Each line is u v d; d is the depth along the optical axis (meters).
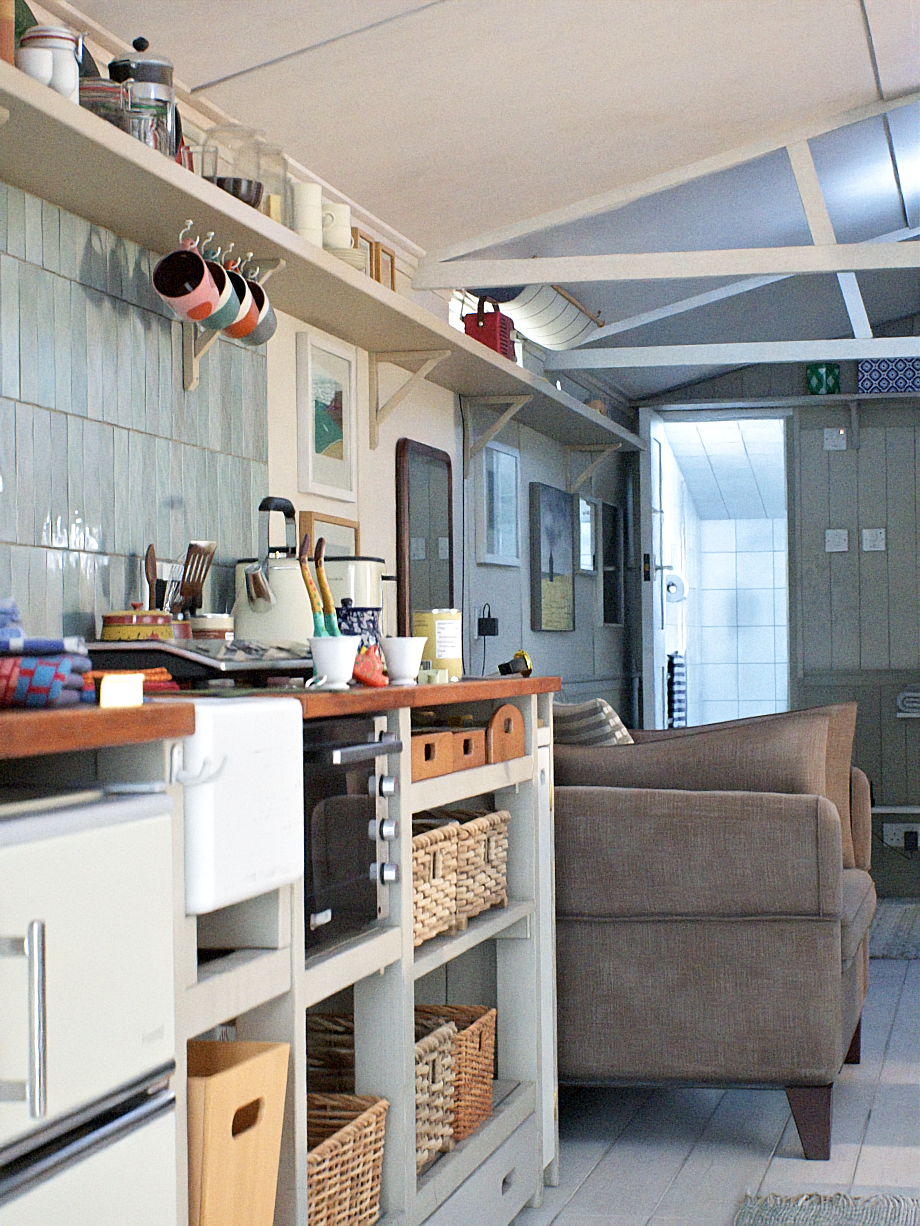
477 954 4.345
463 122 4.980
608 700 8.996
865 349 7.635
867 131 6.129
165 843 2.340
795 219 6.977
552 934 4.465
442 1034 3.610
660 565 9.274
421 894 3.502
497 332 6.317
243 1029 2.829
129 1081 2.235
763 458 11.014
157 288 3.849
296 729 2.768
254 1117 2.659
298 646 3.598
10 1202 1.962
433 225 5.784
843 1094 5.344
